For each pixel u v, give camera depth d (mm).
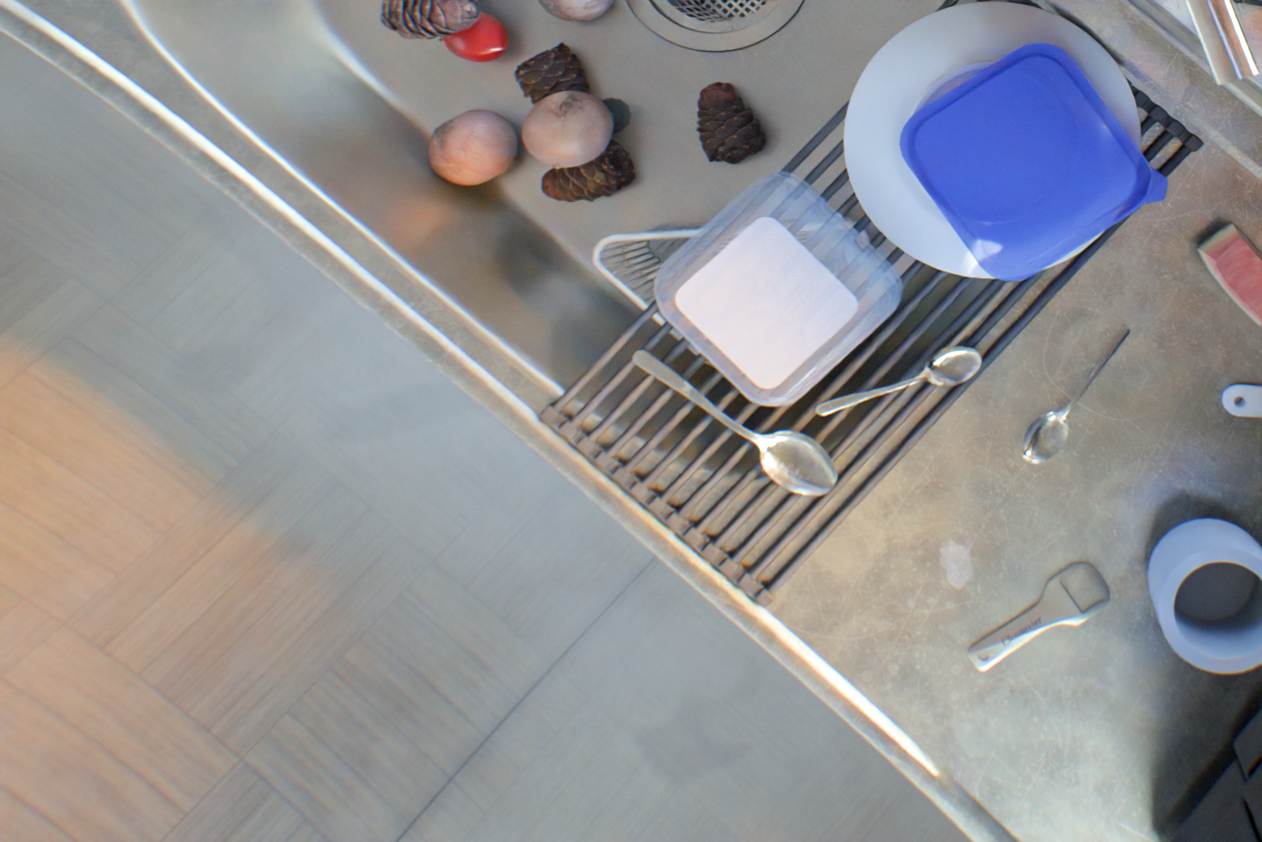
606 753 1683
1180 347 875
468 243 965
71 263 1706
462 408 1700
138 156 1712
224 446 1697
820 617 866
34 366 1701
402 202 947
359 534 1693
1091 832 861
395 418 1699
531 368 874
